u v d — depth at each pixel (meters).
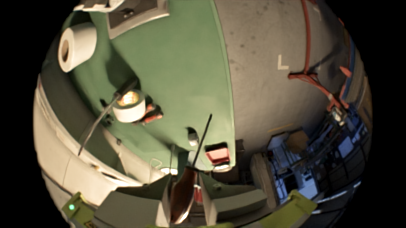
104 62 0.204
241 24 0.698
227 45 0.873
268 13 0.543
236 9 0.580
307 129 2.105
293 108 1.504
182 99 0.342
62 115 0.153
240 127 1.780
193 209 1.966
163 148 0.561
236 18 0.655
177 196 0.084
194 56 0.246
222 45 0.228
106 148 0.420
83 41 0.086
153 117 0.361
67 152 0.156
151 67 0.255
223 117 0.410
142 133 0.460
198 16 0.168
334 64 0.647
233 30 0.753
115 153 0.478
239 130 1.838
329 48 0.493
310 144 2.474
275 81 1.150
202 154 0.629
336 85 0.960
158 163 0.732
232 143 0.557
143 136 0.477
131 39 0.184
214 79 0.297
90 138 0.324
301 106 1.470
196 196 0.553
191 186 0.094
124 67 0.237
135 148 0.570
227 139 0.522
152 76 0.275
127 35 0.171
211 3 0.143
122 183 0.363
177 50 0.230
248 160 2.971
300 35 0.612
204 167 0.794
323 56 0.672
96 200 0.213
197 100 0.349
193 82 0.301
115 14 0.095
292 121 1.772
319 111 1.591
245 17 0.635
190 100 0.347
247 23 0.681
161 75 0.276
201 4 0.144
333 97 0.526
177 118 0.402
